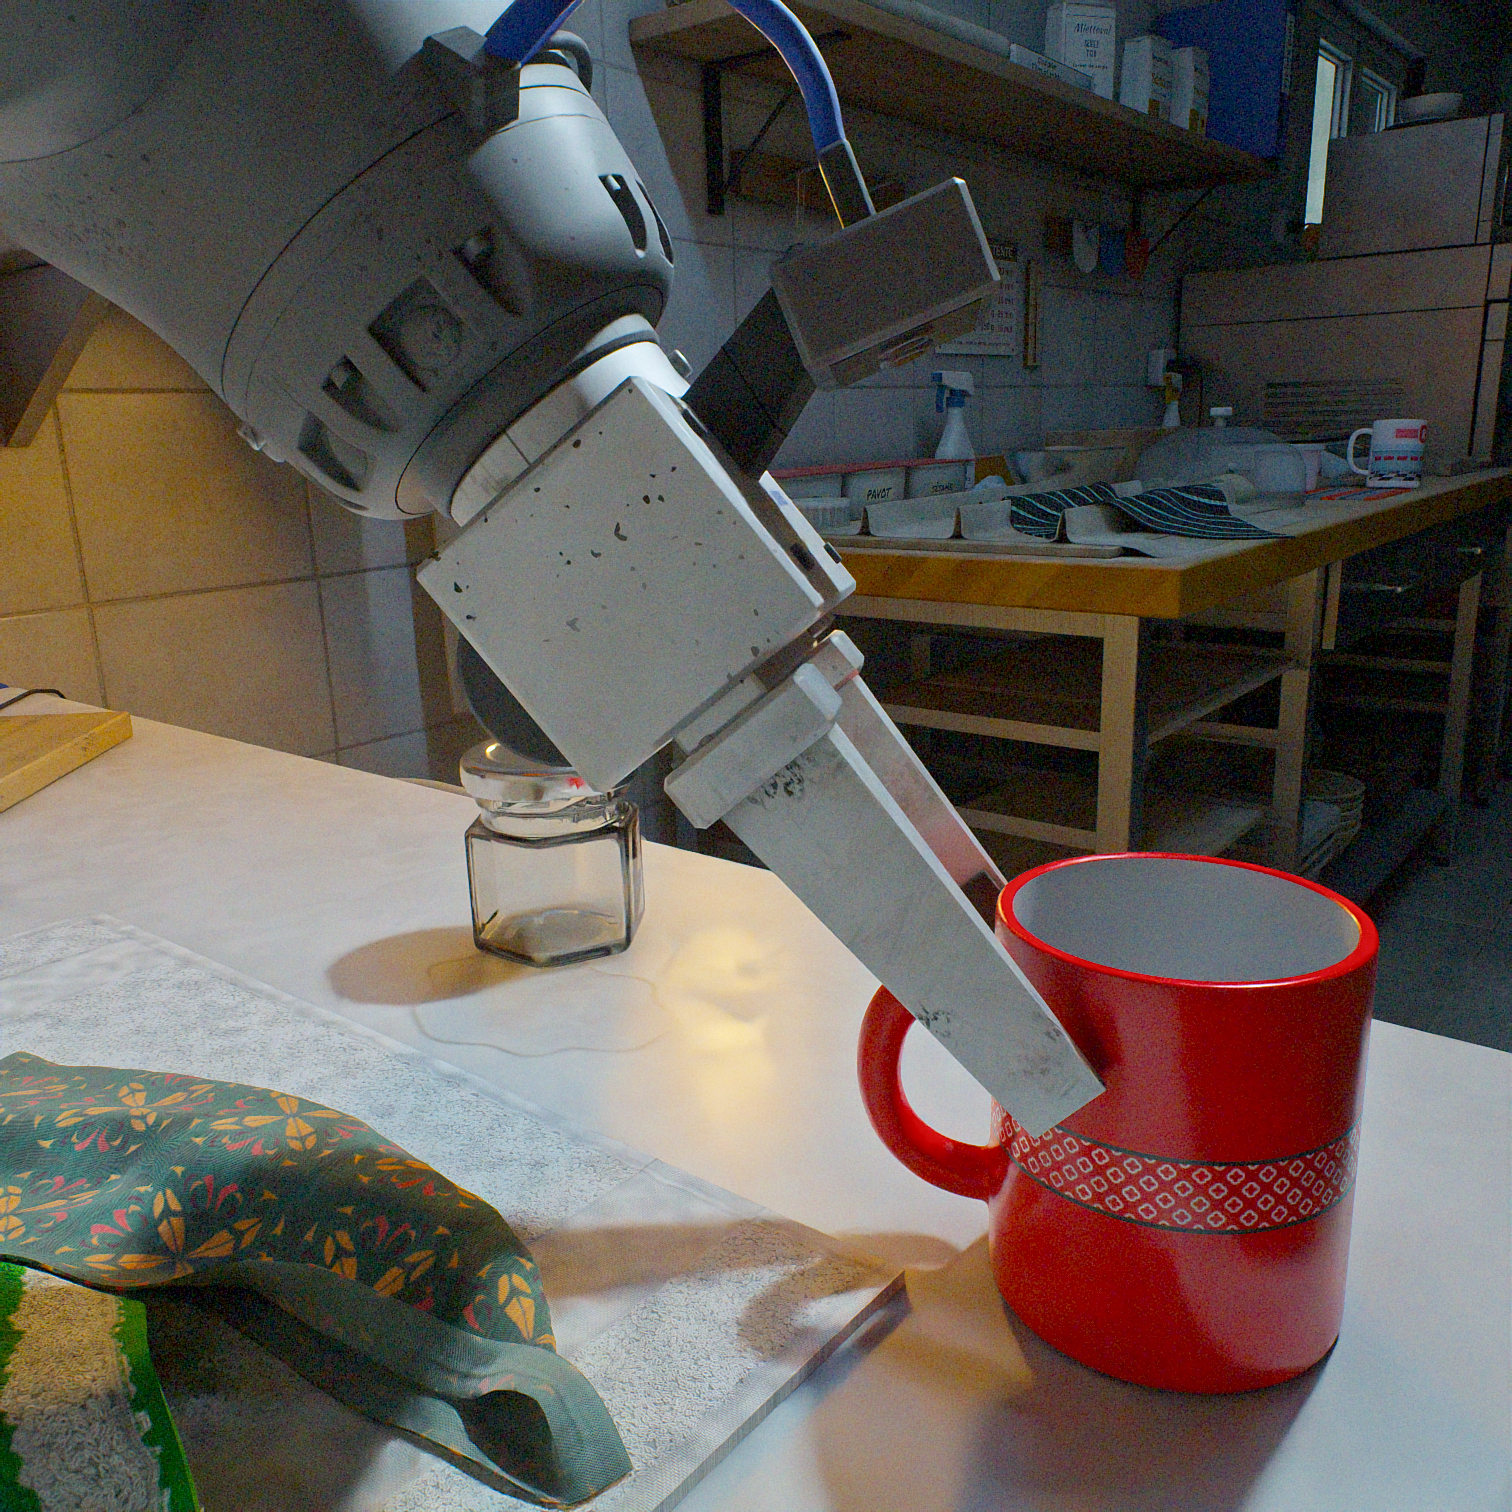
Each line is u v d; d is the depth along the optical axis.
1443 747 2.944
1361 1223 0.331
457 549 0.236
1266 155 2.793
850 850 0.243
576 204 0.252
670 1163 0.365
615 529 0.232
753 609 0.231
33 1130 0.355
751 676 0.235
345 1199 0.317
